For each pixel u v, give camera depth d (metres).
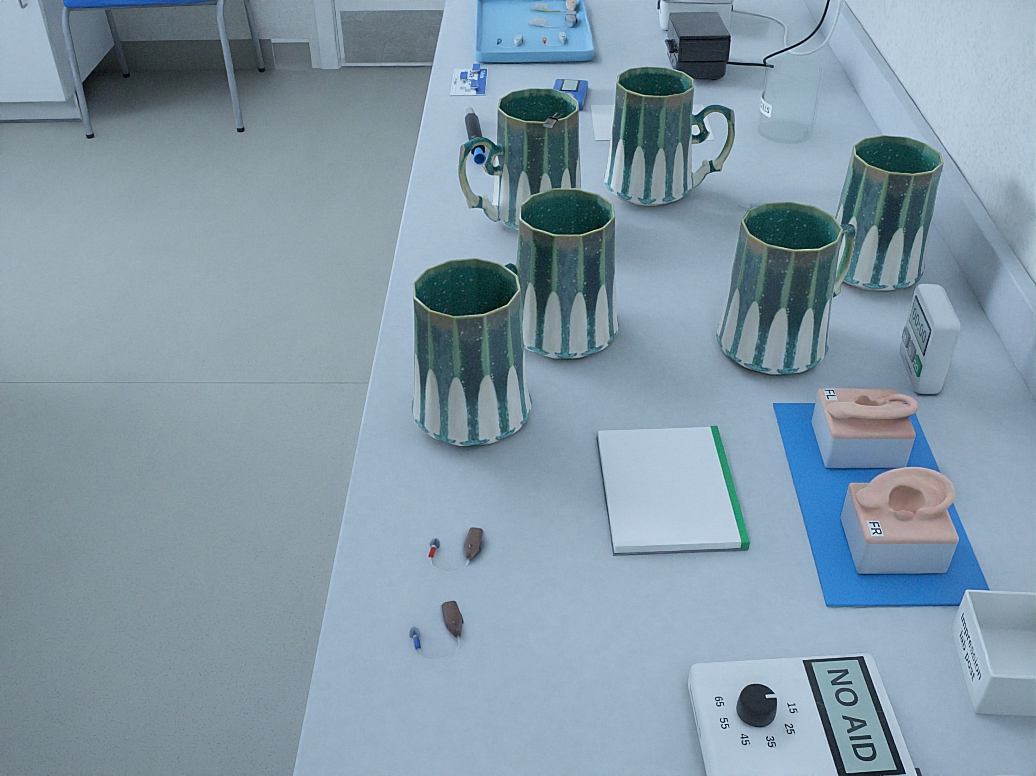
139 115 3.490
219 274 2.722
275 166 3.190
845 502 0.778
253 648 1.802
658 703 0.672
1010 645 0.701
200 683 1.746
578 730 0.657
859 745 0.616
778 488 0.823
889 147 1.020
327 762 0.640
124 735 1.668
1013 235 0.988
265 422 2.265
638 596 0.740
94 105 3.559
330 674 0.691
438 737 0.654
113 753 1.643
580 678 0.687
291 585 1.911
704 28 1.417
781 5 1.679
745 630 0.717
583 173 1.232
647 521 0.785
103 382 2.375
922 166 1.012
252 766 1.626
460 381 0.813
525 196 1.088
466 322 0.782
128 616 1.856
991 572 0.754
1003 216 1.009
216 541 1.996
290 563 1.953
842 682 0.651
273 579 1.922
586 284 0.900
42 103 3.418
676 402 0.906
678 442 0.853
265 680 1.751
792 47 1.492
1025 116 0.960
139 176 3.150
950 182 1.091
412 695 0.678
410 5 3.639
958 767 0.633
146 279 2.707
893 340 0.974
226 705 1.713
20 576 1.928
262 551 1.976
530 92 1.104
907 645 0.705
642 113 1.098
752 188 1.202
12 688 1.736
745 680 0.654
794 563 0.763
